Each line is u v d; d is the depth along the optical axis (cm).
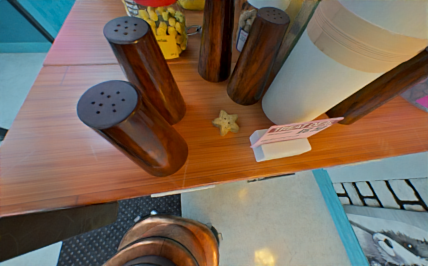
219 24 13.7
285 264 83.9
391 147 18.5
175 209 89.9
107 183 13.2
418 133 20.0
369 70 9.1
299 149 14.2
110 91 6.5
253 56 13.0
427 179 55.1
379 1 6.8
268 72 14.8
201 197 94.7
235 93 17.6
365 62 8.7
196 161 15.0
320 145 17.5
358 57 8.6
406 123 20.6
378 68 8.9
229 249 84.2
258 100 19.0
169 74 11.9
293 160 16.2
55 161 13.6
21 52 130.6
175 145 11.2
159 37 17.2
